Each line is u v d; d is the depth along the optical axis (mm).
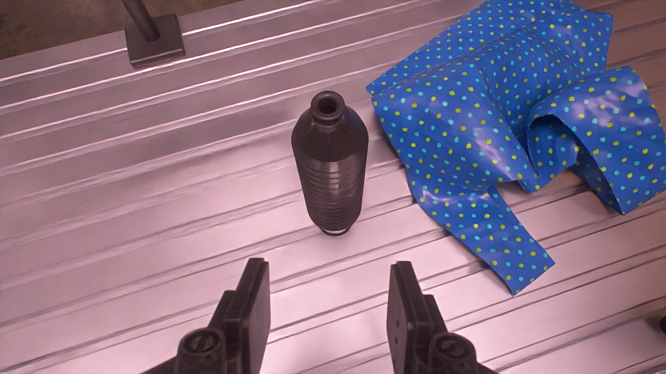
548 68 407
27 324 366
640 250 371
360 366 337
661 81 444
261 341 138
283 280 370
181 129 430
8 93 452
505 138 345
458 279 363
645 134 337
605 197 390
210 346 107
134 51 457
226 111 445
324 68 458
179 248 379
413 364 116
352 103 439
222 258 387
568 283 372
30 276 382
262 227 386
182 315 367
